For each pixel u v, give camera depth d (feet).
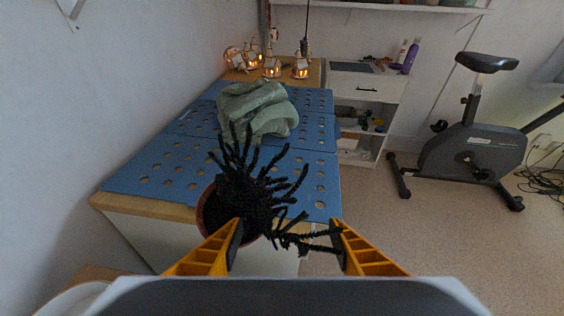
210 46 2.637
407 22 4.398
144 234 1.474
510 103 5.090
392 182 5.327
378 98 4.458
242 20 3.618
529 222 4.532
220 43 2.899
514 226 4.443
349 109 5.489
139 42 1.577
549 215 4.690
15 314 1.043
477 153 4.546
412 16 4.323
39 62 1.018
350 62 4.712
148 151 1.590
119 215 1.348
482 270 3.727
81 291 0.917
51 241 1.160
